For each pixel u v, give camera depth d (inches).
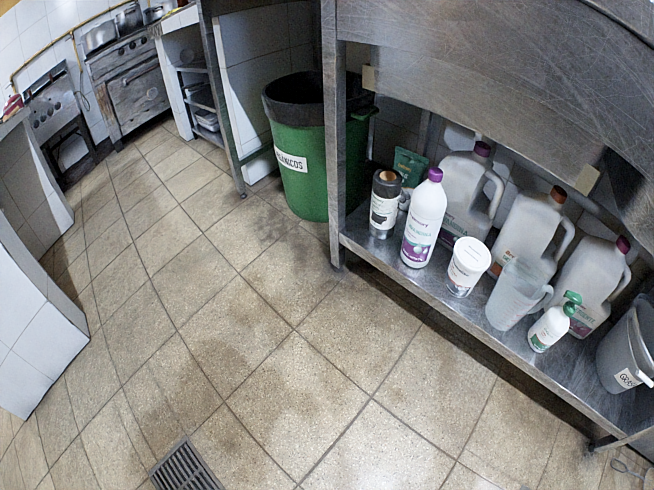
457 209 25.29
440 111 16.66
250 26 31.01
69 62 44.20
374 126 47.77
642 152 6.87
